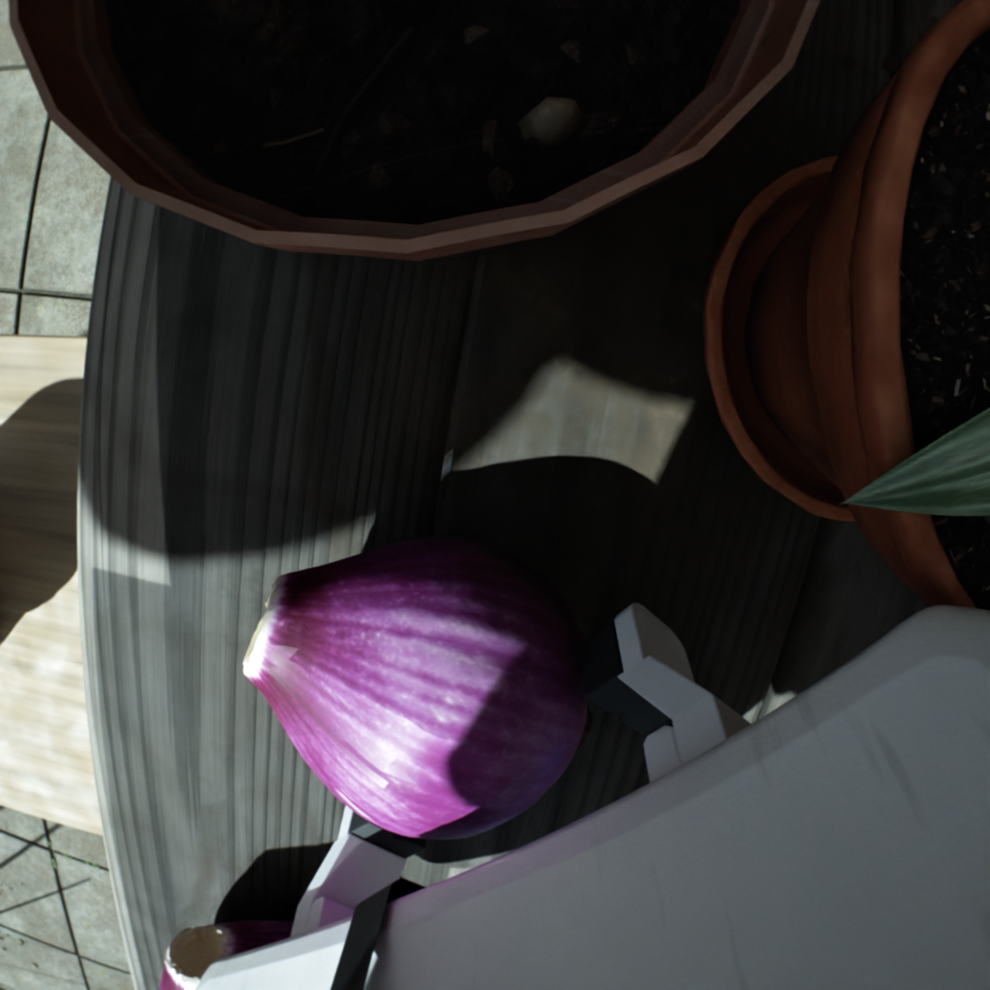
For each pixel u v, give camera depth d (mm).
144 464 152
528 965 65
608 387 150
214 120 69
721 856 58
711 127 59
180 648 162
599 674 110
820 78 136
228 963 118
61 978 1280
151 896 182
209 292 144
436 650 107
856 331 64
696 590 161
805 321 91
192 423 151
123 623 161
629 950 57
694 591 161
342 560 130
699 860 59
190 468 153
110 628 161
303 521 156
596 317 147
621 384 150
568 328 148
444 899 85
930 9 130
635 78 69
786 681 168
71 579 351
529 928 69
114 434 151
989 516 64
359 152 71
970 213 56
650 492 155
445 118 70
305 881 179
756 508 157
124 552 157
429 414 151
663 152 68
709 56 69
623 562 159
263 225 68
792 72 135
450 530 157
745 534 158
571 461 154
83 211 917
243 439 152
